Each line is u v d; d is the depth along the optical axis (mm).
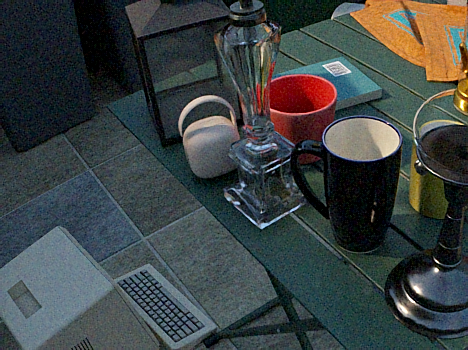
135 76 2195
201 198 776
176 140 851
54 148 2083
